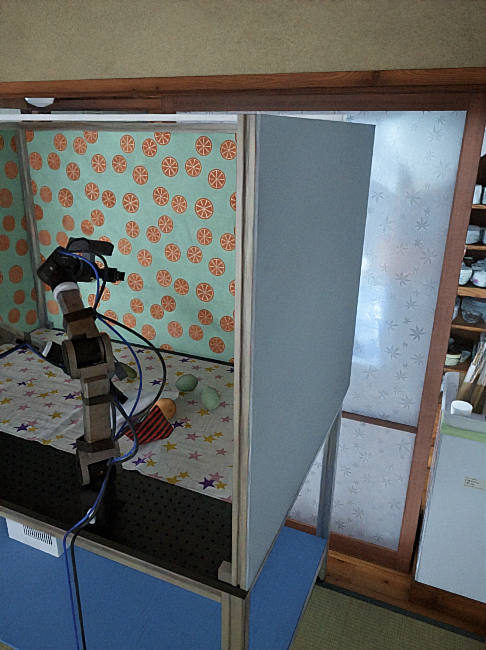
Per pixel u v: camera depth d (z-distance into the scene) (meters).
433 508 1.851
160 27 1.801
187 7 1.742
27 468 1.357
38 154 2.050
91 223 2.051
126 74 1.909
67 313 1.084
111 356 1.076
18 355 2.028
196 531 1.151
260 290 0.806
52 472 1.342
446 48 1.486
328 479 1.924
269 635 1.617
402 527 2.084
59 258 1.173
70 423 1.564
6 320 2.135
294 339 1.038
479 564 1.848
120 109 3.524
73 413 1.604
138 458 1.402
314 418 1.340
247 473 0.909
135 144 1.858
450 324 1.748
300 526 2.288
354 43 1.576
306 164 0.930
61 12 1.934
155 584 1.794
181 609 1.701
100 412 1.082
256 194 0.737
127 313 2.123
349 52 1.589
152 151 1.840
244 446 0.891
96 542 1.148
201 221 1.849
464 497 1.789
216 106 1.833
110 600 1.731
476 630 1.900
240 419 0.884
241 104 1.795
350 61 1.596
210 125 1.690
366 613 1.961
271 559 1.905
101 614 1.680
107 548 1.155
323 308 1.240
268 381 0.918
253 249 0.767
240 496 0.940
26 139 2.050
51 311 2.296
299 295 1.022
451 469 1.775
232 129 1.671
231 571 1.014
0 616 1.669
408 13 1.495
